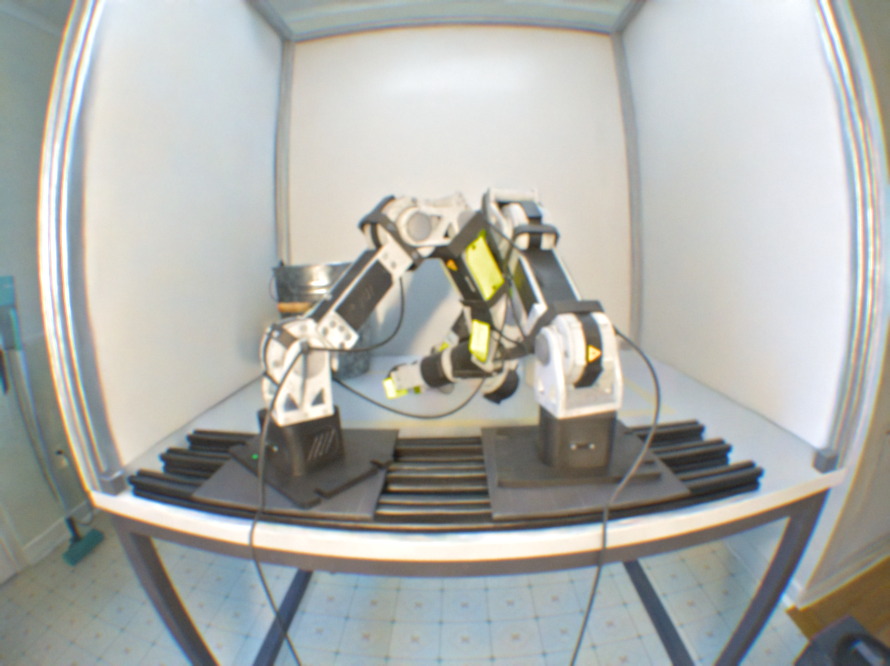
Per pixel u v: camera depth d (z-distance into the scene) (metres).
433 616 1.060
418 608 1.096
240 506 0.344
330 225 1.072
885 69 0.441
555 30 0.943
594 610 1.017
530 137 1.014
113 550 1.125
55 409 1.201
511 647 0.914
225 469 0.408
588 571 1.208
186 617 0.446
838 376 0.369
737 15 0.427
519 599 1.116
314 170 1.043
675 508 0.352
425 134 1.020
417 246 0.465
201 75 0.590
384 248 0.444
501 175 1.037
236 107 0.752
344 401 0.760
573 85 0.978
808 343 0.435
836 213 0.351
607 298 1.092
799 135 0.389
